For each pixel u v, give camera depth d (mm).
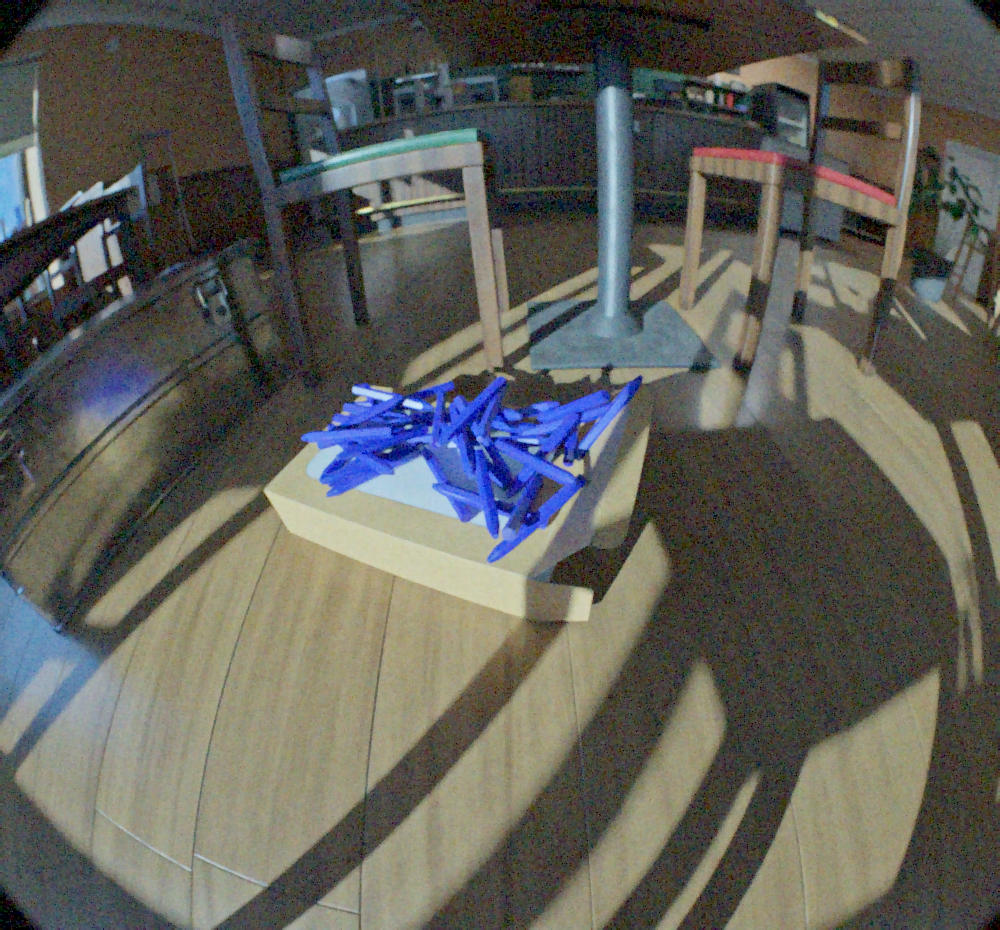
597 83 537
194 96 1777
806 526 460
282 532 520
